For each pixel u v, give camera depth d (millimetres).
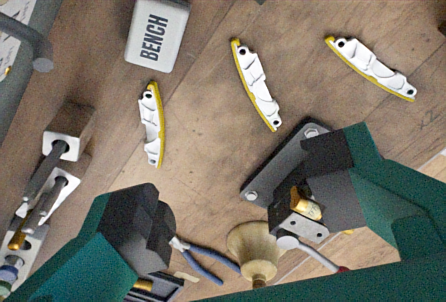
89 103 465
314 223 453
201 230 577
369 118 459
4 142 502
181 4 386
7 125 469
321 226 455
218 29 408
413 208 70
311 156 91
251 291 59
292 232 476
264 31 407
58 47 427
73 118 442
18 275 608
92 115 457
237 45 407
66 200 555
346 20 397
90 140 495
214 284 647
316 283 56
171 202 548
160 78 442
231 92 448
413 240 63
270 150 491
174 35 382
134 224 97
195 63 430
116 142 495
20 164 522
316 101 449
